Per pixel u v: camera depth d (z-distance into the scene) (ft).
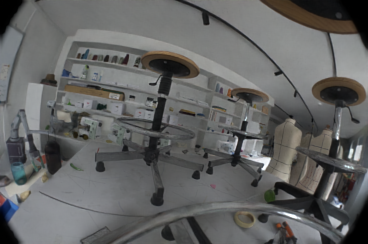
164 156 2.175
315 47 2.028
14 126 0.936
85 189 1.064
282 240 0.452
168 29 4.657
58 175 0.988
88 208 0.819
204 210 0.546
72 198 0.813
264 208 0.554
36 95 2.769
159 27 4.546
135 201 1.241
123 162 2.166
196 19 3.655
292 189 1.357
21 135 2.261
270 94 9.524
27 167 1.107
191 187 1.891
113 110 5.712
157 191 1.228
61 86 4.453
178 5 2.984
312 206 0.765
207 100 8.118
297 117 13.209
